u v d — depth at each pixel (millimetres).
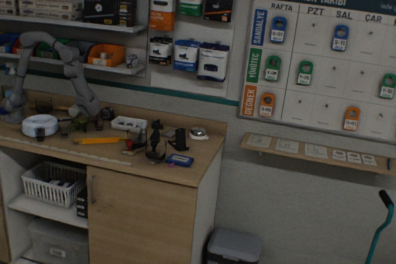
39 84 2388
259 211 2293
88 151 1866
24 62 1974
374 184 2058
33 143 1894
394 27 1760
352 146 2021
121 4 1917
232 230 2260
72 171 2281
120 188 1834
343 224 2183
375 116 1921
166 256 1903
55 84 2357
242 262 2080
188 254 1864
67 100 2353
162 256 1909
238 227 2367
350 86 1905
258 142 2017
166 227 1843
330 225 2206
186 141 2059
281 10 1868
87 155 1826
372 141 1985
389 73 1835
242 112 2096
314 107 1987
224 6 1846
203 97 2143
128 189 1824
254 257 2072
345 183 2099
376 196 2078
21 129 2034
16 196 2177
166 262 1916
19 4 2057
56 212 2088
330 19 1824
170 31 1952
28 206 2113
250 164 2206
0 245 2201
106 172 1824
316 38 1870
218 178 2231
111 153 1867
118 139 1981
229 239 2182
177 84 2141
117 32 2127
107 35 2148
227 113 2139
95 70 2242
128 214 1874
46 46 2175
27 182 2138
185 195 1755
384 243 2157
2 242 2187
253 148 1973
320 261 2302
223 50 1927
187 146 2005
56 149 1856
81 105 1999
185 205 1773
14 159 2106
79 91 1959
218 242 2151
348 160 1901
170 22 1934
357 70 1870
